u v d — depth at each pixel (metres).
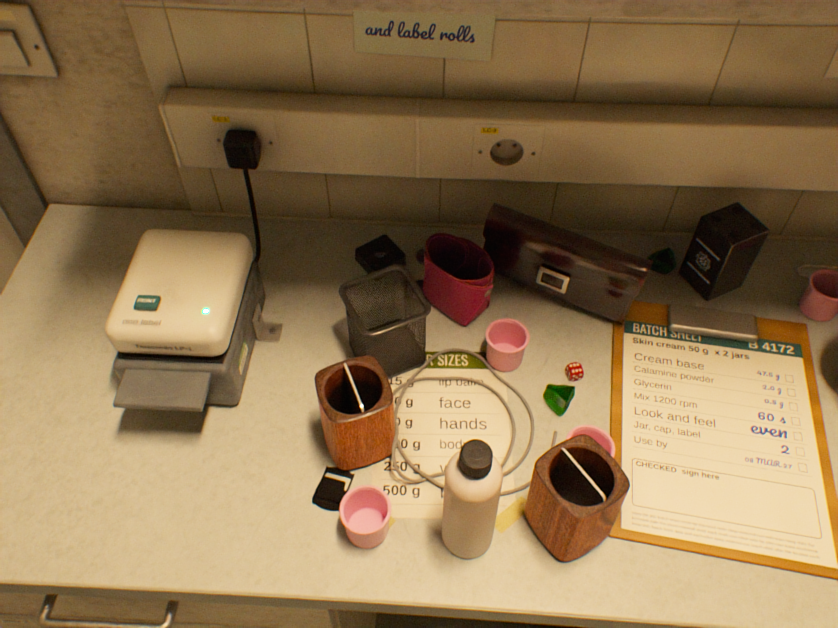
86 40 0.873
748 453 0.815
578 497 0.719
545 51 0.833
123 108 0.941
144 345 0.786
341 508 0.734
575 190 0.981
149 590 0.736
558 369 0.891
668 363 0.889
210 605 0.828
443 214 1.028
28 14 0.843
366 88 0.883
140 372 0.801
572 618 0.721
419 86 0.876
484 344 0.914
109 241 1.026
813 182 0.900
